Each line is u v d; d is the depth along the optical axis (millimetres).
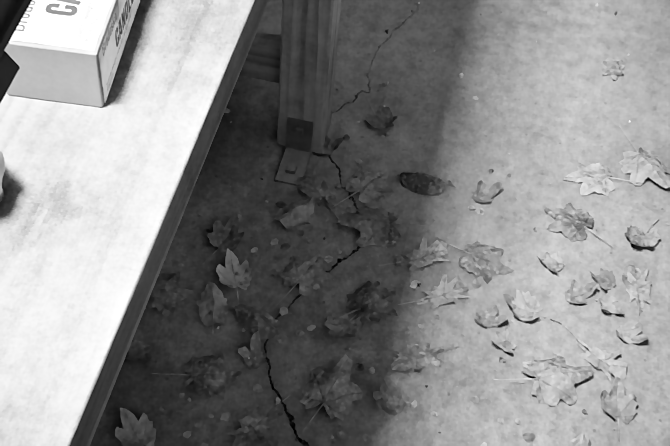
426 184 1739
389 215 1709
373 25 1967
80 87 699
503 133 1831
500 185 1736
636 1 2052
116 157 688
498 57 1939
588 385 1554
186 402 1497
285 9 1568
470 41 1959
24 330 610
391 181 1754
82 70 688
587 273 1670
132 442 1452
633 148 1830
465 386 1540
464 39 1961
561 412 1525
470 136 1822
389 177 1758
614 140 1838
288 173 1743
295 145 1768
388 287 1632
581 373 1545
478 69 1918
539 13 2015
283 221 1681
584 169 1791
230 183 1730
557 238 1707
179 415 1485
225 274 1621
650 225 1734
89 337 610
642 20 2022
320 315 1595
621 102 1892
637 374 1570
